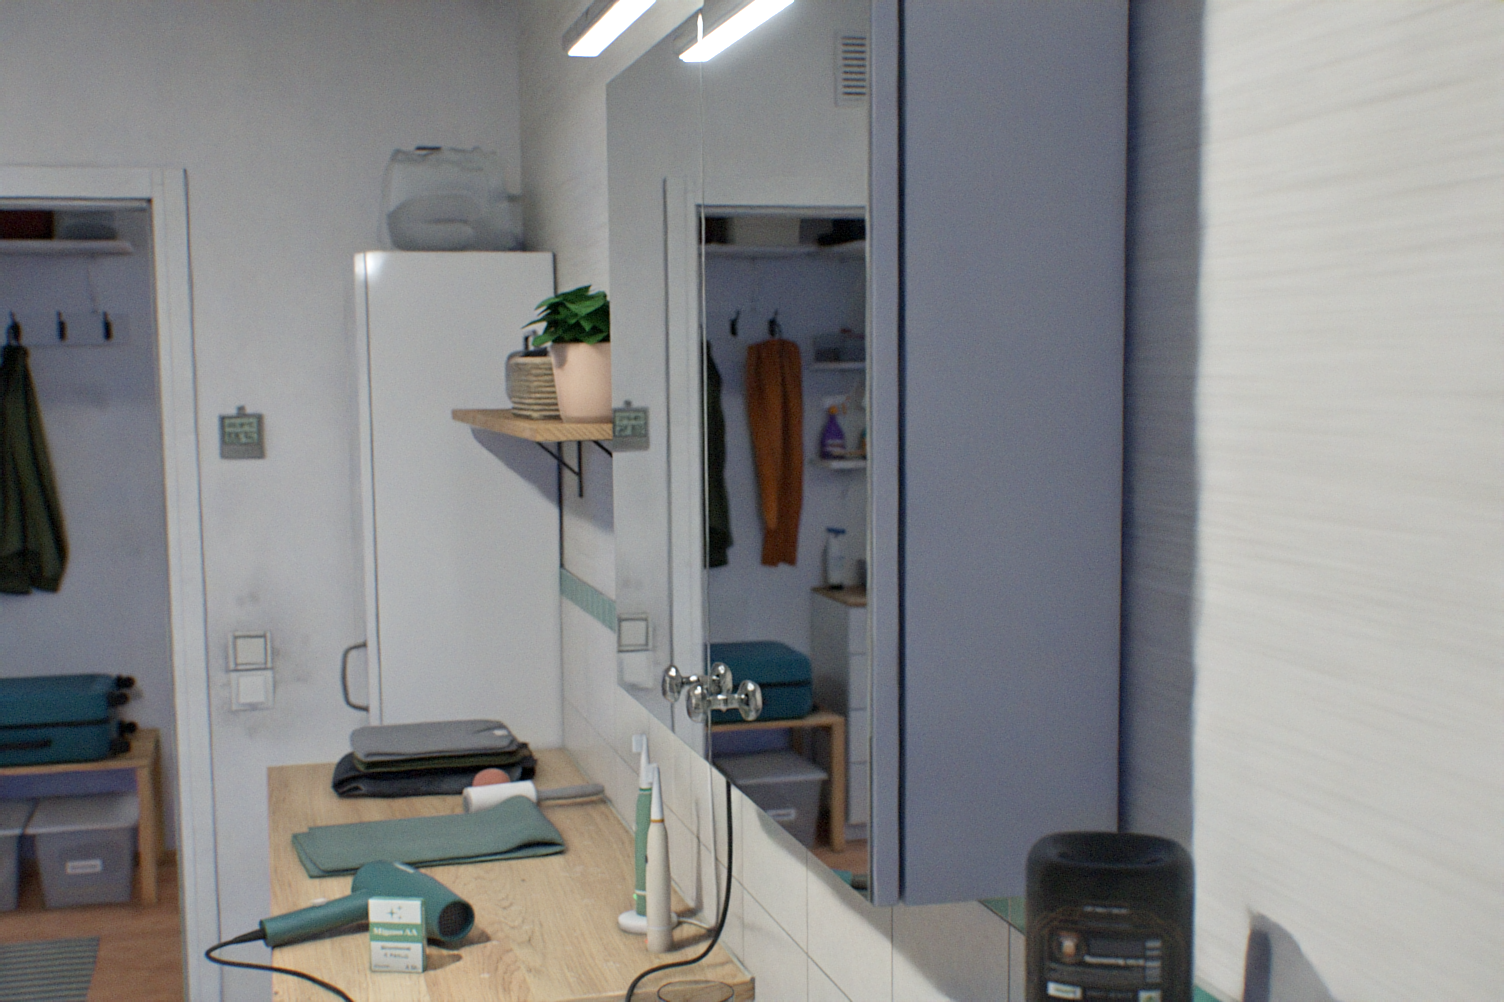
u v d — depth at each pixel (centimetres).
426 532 315.5
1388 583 86.4
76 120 334.2
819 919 176.6
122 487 545.3
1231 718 101.0
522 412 243.5
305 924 214.7
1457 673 81.6
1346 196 88.4
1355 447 88.5
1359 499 88.4
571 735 317.6
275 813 278.7
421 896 213.4
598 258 279.4
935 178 105.6
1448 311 81.2
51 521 536.6
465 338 313.5
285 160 344.1
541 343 219.6
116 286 538.7
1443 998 83.5
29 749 499.5
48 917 504.1
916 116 104.9
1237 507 99.5
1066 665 111.0
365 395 310.5
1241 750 100.1
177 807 352.9
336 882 241.0
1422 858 84.7
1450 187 80.8
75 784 551.1
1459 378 80.7
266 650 352.1
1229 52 98.4
